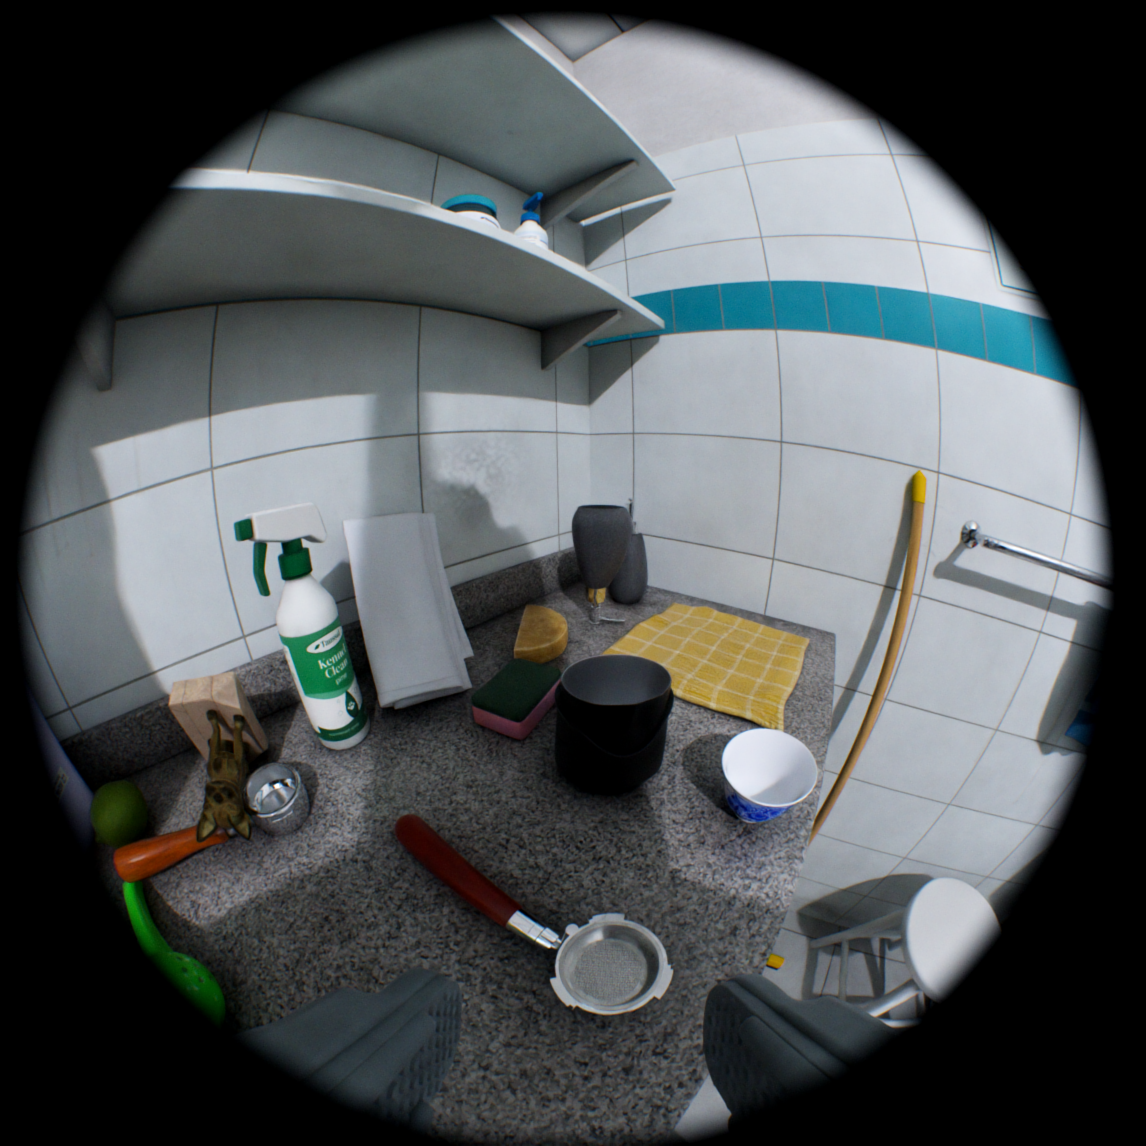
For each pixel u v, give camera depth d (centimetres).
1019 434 17.7
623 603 65.8
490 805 26.2
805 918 58.4
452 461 51.3
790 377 44.7
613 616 61.2
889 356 31.1
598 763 24.9
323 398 33.5
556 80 15.1
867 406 37.1
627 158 31.7
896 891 39.4
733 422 54.4
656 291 54.1
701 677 42.4
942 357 24.2
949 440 28.1
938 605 35.2
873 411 36.6
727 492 59.1
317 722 28.3
